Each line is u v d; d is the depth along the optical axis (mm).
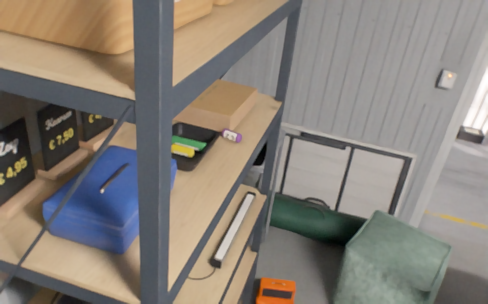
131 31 608
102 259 768
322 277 2475
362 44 2466
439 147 2623
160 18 446
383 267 1999
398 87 2518
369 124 2680
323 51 2545
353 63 2527
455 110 2489
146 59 474
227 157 1128
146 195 574
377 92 2569
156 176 553
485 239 2973
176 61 610
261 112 1400
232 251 1417
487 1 2182
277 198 2759
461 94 2436
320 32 2499
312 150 2856
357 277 2072
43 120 891
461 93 2434
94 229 757
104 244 774
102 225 747
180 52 647
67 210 756
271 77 2723
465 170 3809
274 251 2614
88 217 748
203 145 1116
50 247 778
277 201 2748
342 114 2703
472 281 2596
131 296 706
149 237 612
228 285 1312
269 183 1682
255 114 1381
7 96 986
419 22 2319
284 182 2970
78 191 798
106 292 712
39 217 843
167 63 488
